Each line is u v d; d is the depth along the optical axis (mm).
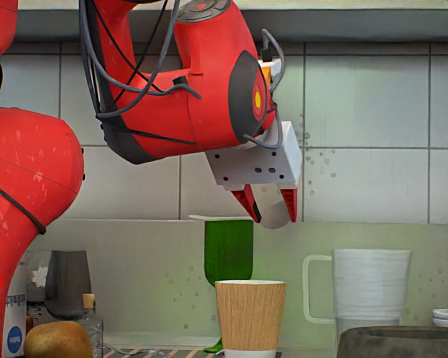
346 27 1826
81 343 1480
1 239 1094
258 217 1629
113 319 1961
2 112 1123
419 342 1478
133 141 1367
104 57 1323
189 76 1357
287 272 1943
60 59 2013
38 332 1481
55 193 1122
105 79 1340
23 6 1714
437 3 1672
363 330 1635
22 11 1723
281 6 1687
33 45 2017
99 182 2001
